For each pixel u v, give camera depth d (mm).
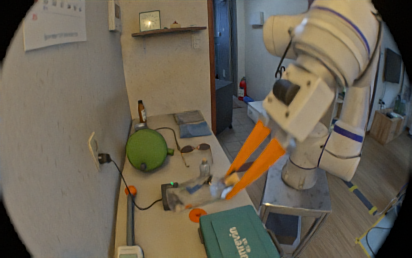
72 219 317
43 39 248
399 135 2123
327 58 155
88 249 336
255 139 250
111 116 816
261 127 247
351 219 1112
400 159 1574
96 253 367
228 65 3747
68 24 353
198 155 897
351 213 1166
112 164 731
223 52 3996
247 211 510
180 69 1280
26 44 192
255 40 2896
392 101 2172
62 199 301
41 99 271
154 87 1297
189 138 1036
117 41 993
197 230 540
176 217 588
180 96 1371
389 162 1594
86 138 503
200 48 1232
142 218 579
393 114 1831
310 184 773
